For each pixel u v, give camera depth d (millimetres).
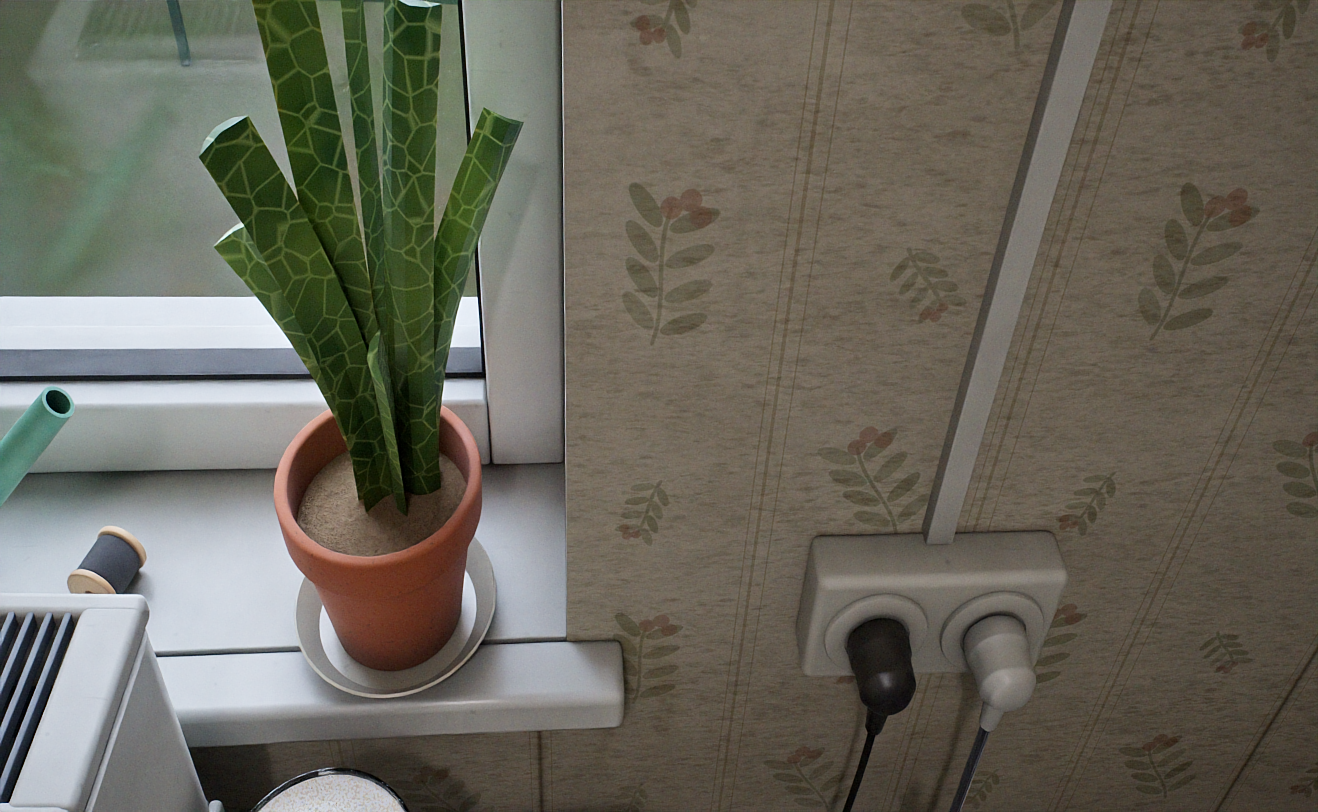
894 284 560
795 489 642
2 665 574
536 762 783
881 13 475
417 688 655
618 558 665
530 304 704
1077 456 644
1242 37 496
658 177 513
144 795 548
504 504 770
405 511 640
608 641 706
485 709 676
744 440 616
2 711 554
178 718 658
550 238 677
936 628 673
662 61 480
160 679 566
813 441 620
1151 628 746
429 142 520
